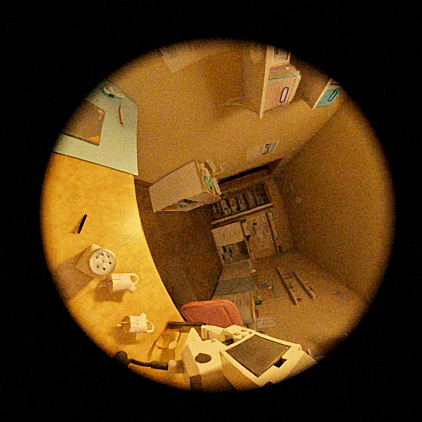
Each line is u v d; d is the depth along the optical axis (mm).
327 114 521
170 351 146
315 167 1179
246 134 813
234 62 216
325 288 1053
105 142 168
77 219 105
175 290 1019
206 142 802
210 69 241
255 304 1389
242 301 1313
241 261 2749
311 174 1332
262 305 1390
